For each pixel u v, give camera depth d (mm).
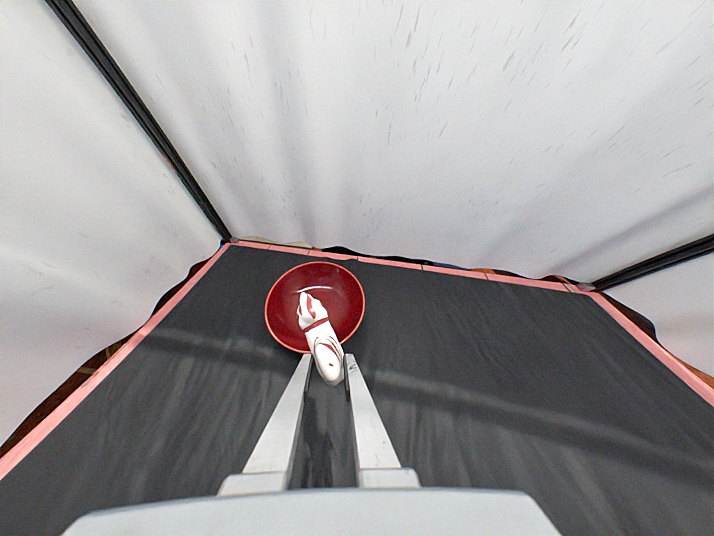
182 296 451
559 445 281
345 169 395
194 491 246
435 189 383
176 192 441
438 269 526
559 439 285
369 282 487
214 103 336
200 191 464
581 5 214
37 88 261
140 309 397
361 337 380
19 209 264
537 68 246
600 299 463
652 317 425
